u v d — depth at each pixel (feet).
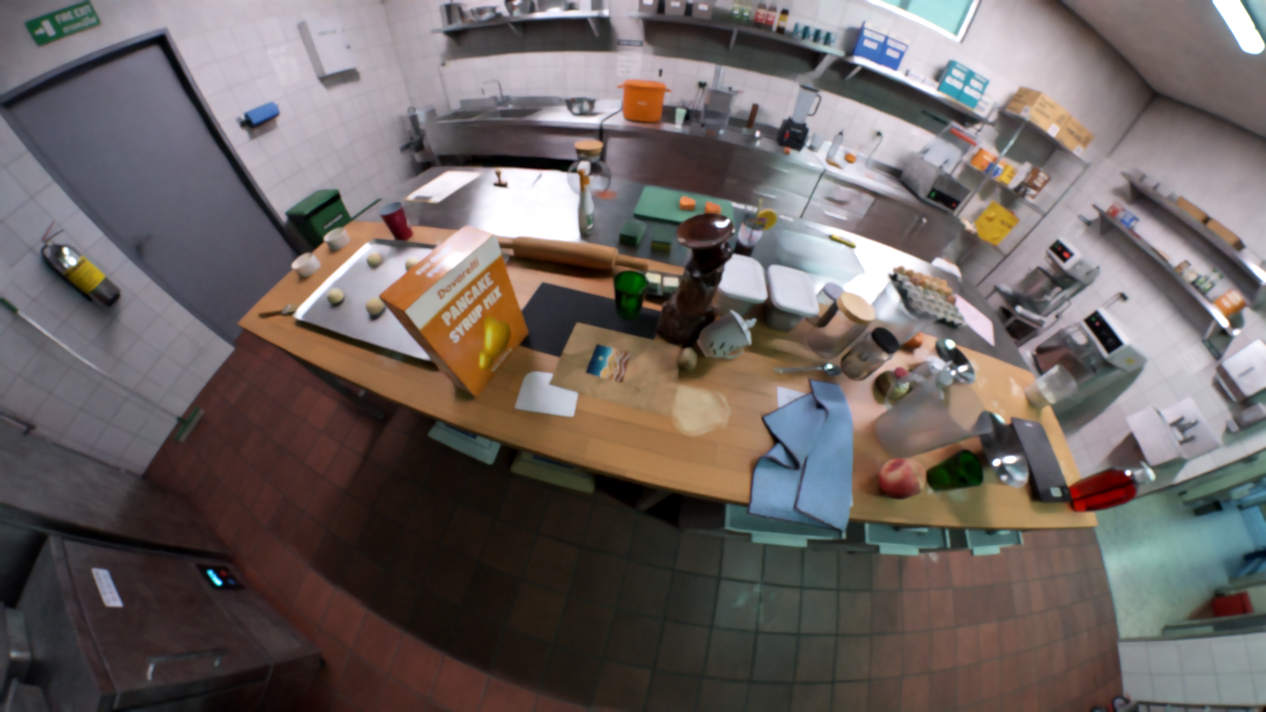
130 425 2.450
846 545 2.200
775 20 4.733
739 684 2.473
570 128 6.486
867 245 3.438
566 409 1.793
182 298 3.564
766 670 2.555
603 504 3.878
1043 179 3.954
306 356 1.885
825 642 2.694
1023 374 2.181
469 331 1.515
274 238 5.559
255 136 4.030
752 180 6.434
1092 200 3.489
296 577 2.641
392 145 8.106
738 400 1.896
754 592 3.181
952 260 7.610
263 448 3.665
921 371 1.842
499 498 3.818
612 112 7.030
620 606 3.087
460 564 3.223
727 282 2.121
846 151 6.546
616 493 3.981
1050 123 2.945
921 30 3.630
